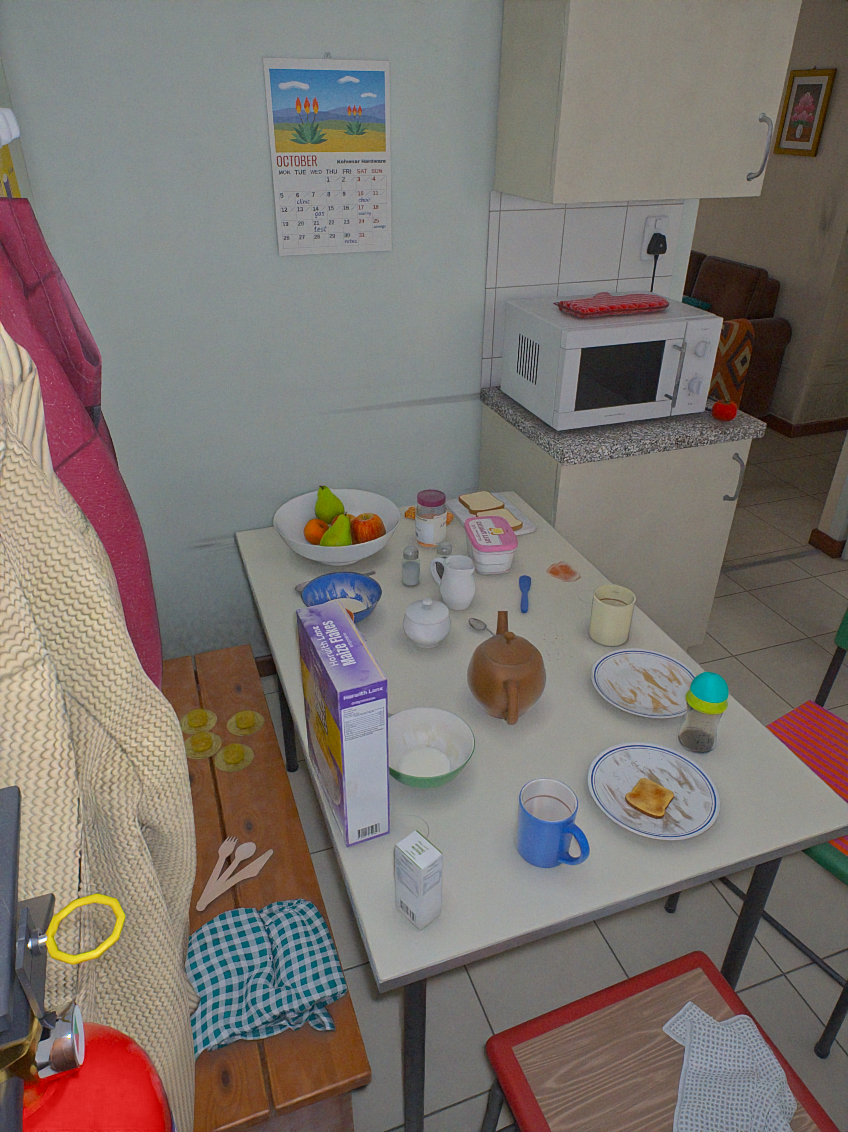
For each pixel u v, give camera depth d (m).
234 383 2.120
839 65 3.852
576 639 1.543
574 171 1.818
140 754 0.536
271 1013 1.170
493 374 2.364
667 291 2.429
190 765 1.653
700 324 2.023
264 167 1.893
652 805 1.165
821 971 1.751
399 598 1.664
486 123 2.017
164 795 0.551
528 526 1.927
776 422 4.590
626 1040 1.155
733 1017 1.173
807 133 4.075
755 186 1.995
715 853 1.109
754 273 4.340
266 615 1.605
